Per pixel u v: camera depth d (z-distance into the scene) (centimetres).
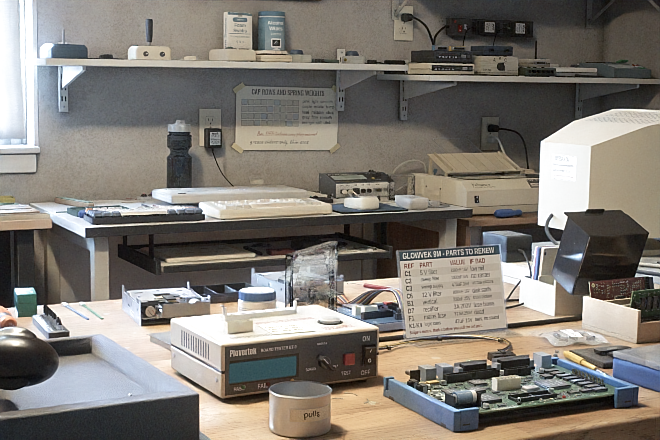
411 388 124.7
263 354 127.5
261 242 337.8
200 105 357.4
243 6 360.1
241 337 128.1
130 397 108.8
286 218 306.3
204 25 354.9
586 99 426.5
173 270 294.3
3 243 324.8
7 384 106.3
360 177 362.9
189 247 317.3
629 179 203.7
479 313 161.4
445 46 364.1
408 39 388.1
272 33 356.2
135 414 107.6
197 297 168.5
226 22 351.4
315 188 379.1
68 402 113.2
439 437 114.9
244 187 342.3
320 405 114.4
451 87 398.8
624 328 158.6
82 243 299.2
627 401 126.1
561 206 209.4
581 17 421.1
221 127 361.5
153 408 108.4
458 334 161.2
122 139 347.2
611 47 423.4
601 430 119.8
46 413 103.4
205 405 124.9
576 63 422.5
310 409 113.8
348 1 376.7
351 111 381.9
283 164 372.8
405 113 389.7
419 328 156.8
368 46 382.0
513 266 200.8
